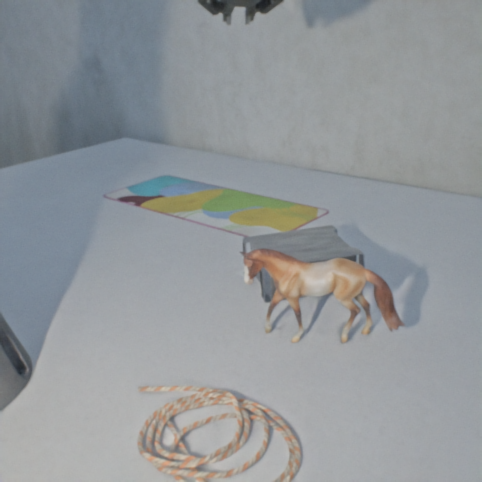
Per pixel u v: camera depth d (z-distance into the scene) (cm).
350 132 170.2
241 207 150.0
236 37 185.9
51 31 247.3
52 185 178.5
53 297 111.2
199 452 71.7
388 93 159.0
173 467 68.5
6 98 287.9
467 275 109.4
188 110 209.9
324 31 165.5
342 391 80.7
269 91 184.2
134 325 100.0
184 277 115.6
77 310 106.0
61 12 238.9
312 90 174.0
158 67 212.9
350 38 161.1
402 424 74.2
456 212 138.4
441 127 152.6
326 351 89.5
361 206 146.0
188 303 105.8
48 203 162.9
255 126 192.3
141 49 215.6
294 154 185.6
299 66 174.3
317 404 78.5
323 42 166.7
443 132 152.7
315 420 75.7
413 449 70.2
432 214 138.2
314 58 170.2
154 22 207.0
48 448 74.1
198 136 210.8
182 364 88.6
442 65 147.6
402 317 97.2
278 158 190.3
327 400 79.1
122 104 232.6
